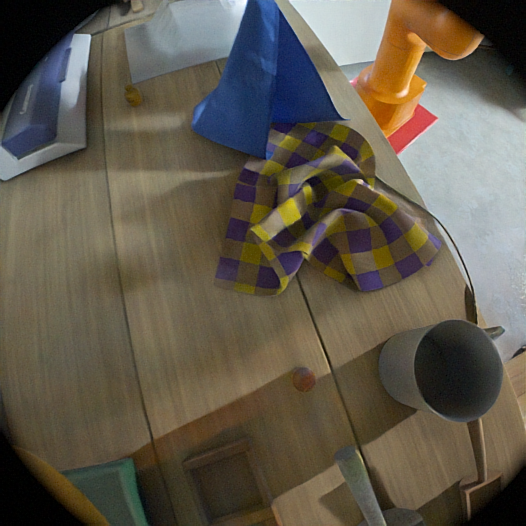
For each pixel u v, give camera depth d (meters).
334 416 0.296
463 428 0.289
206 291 0.339
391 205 0.319
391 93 0.502
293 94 0.368
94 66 0.477
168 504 0.267
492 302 1.202
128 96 0.417
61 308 0.332
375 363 0.313
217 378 0.308
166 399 0.301
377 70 0.480
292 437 0.290
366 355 0.316
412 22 0.354
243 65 0.298
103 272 0.347
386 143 0.409
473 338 0.253
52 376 0.306
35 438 0.282
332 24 1.334
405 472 0.277
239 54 0.292
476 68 1.726
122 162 0.399
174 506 0.266
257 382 0.307
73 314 0.330
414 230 0.321
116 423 0.292
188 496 0.270
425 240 0.326
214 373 0.310
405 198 0.379
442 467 0.277
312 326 0.326
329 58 0.471
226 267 0.347
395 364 0.266
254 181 0.384
